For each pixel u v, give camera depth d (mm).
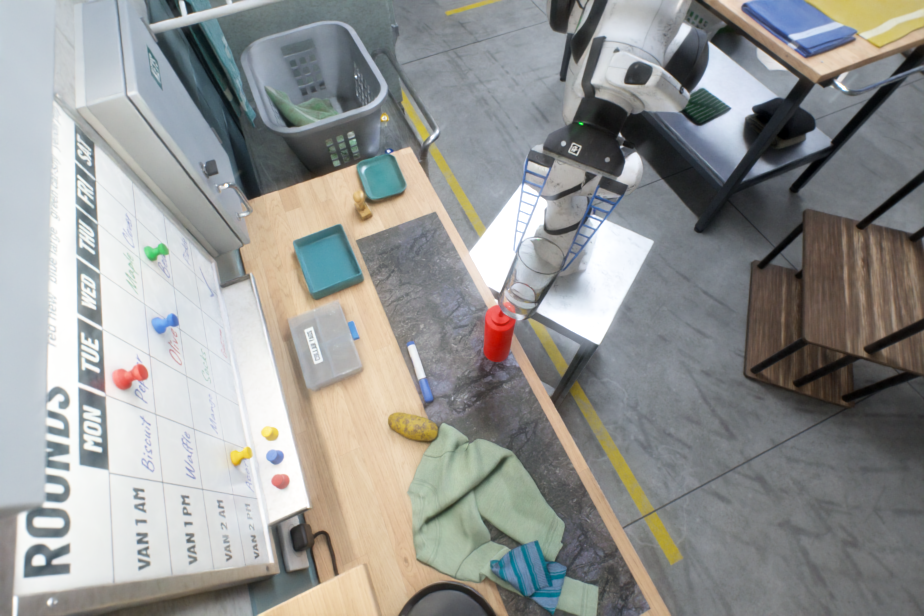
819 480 1588
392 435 854
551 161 545
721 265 2037
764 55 2759
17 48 295
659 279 2012
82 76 608
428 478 810
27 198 241
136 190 622
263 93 1344
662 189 2269
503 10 3110
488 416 862
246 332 756
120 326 457
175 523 419
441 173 2376
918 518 1520
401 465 827
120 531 349
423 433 822
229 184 797
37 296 217
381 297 1000
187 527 435
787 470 1607
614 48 483
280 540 661
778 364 1776
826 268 1573
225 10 865
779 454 1634
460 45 2928
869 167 2294
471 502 765
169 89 750
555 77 2734
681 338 1870
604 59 489
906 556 1468
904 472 1591
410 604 706
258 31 1614
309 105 1539
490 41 2938
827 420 1687
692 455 1643
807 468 1608
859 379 1759
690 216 2180
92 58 628
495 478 800
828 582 1440
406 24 3067
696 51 554
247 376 717
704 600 1428
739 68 2251
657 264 2052
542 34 2956
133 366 421
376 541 767
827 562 1467
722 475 1605
